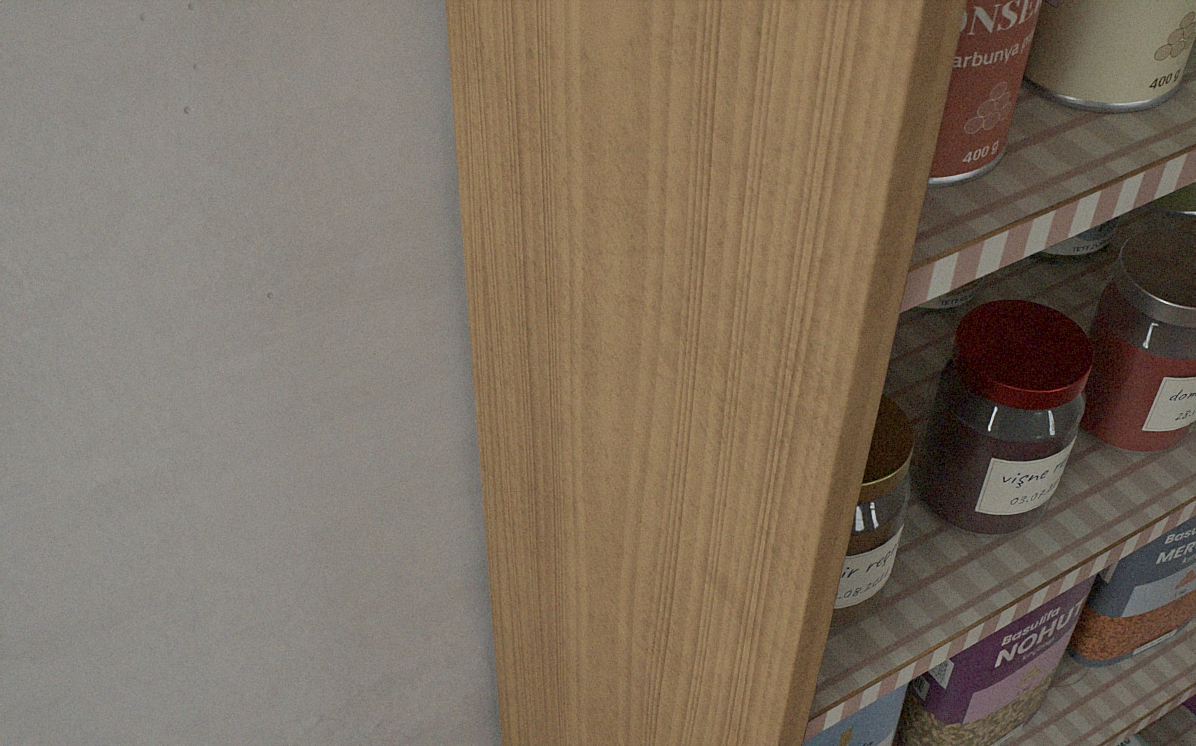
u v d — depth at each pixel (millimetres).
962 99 497
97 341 736
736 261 545
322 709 1063
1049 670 1004
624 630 823
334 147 739
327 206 761
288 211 749
